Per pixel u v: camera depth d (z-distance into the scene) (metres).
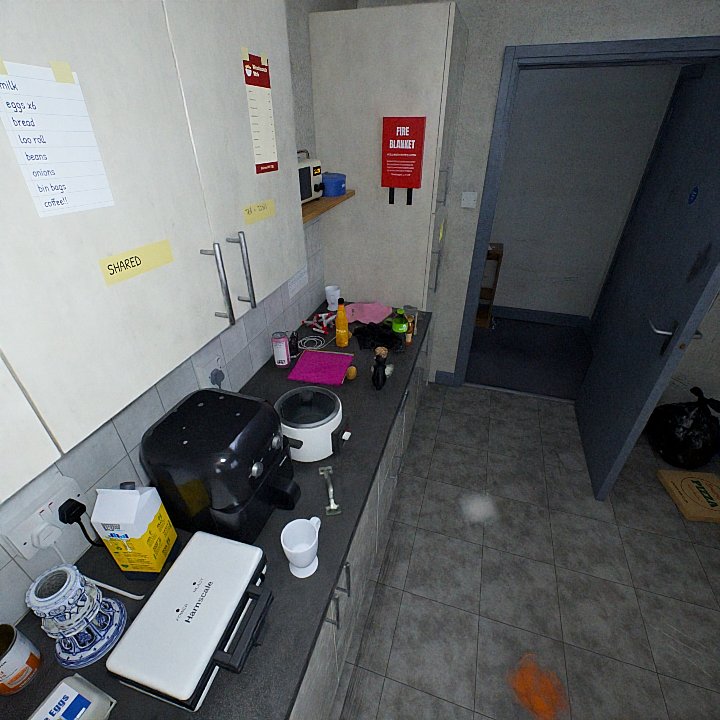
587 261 3.486
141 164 0.561
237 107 0.742
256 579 0.829
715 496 2.082
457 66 1.697
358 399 1.429
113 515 0.764
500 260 3.419
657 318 1.753
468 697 1.410
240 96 0.745
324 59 1.593
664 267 1.769
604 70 2.797
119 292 0.561
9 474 0.459
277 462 0.973
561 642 1.553
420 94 1.555
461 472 2.287
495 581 1.756
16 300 0.436
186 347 0.715
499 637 1.570
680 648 1.533
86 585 0.778
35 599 0.672
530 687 1.433
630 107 2.858
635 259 2.116
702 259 1.477
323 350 1.724
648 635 1.572
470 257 2.454
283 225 0.983
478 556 1.856
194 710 0.667
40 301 0.461
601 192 3.185
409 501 2.120
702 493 2.099
